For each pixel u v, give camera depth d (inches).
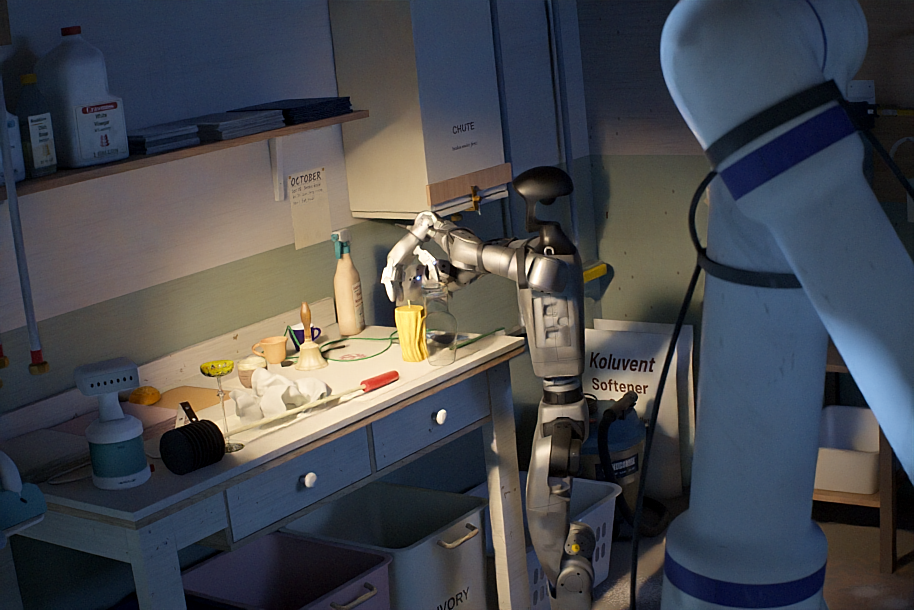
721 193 51.89
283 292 155.44
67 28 123.12
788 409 52.79
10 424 126.19
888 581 163.53
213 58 145.29
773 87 44.49
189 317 144.71
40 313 129.78
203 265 145.89
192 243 144.52
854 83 177.84
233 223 148.94
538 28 191.35
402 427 134.10
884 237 45.03
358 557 140.83
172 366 141.64
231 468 115.13
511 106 187.29
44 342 130.30
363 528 159.11
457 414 140.76
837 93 44.95
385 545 160.00
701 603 54.78
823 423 181.41
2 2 93.28
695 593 54.89
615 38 196.34
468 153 161.88
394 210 159.74
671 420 194.86
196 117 141.60
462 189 160.53
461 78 160.14
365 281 166.11
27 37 126.66
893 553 165.06
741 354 52.49
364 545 141.86
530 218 135.74
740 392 52.85
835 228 44.80
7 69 125.16
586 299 204.15
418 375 136.70
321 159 159.10
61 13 129.54
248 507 118.48
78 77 121.57
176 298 143.18
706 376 53.99
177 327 143.48
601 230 204.60
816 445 54.40
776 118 44.37
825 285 45.32
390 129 157.52
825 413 182.11
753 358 52.33
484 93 163.70
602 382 197.67
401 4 152.94
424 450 136.97
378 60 156.32
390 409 130.66
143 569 109.64
